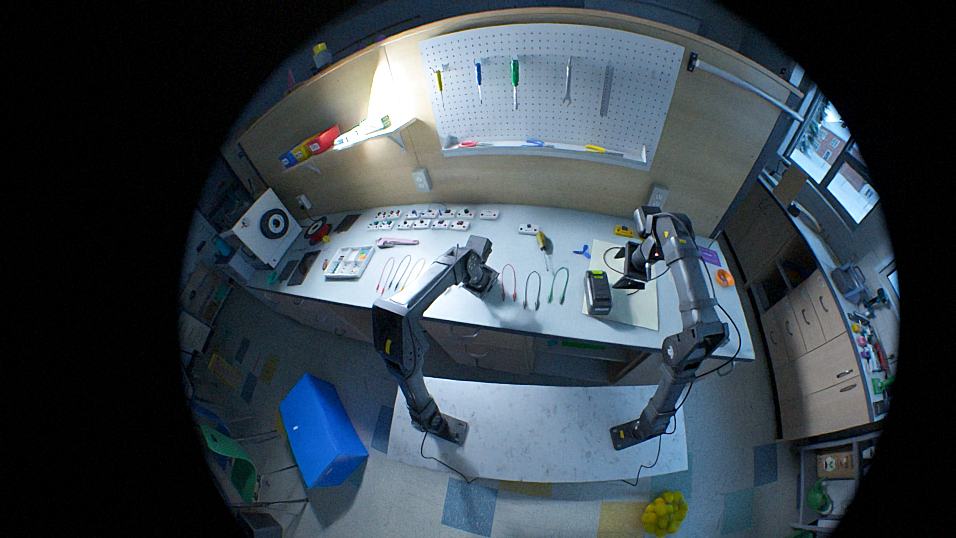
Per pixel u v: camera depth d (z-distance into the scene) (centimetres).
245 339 148.7
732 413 126.7
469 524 99.9
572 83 54.5
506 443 63.5
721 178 72.0
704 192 80.6
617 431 64.0
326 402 111.3
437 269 45.9
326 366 141.9
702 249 96.0
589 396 70.4
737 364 144.3
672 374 42.2
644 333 74.5
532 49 45.4
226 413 104.4
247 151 58.4
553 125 69.4
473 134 74.9
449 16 167.0
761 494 94.5
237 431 99.7
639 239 96.9
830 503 59.5
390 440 61.8
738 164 63.6
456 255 48.1
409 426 64.5
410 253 92.8
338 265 90.0
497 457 61.4
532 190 99.9
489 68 51.6
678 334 38.4
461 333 92.3
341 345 151.2
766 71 28.7
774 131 45.0
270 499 80.7
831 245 99.7
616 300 80.2
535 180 95.0
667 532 93.8
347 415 124.6
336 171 89.1
